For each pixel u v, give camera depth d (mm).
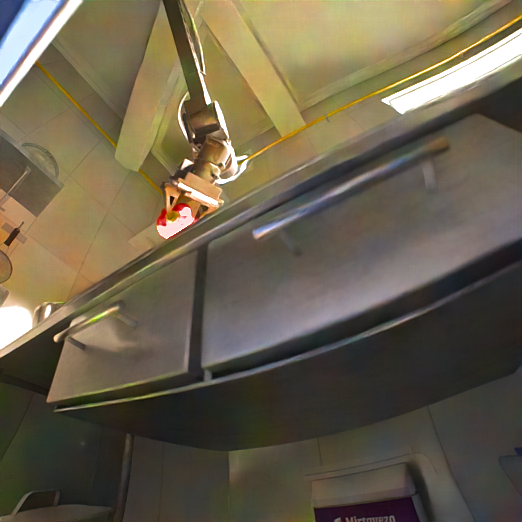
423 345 222
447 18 1698
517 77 211
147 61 1406
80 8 1526
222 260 302
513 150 182
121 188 1793
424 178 220
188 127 536
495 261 159
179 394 257
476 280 180
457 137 225
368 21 1717
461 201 187
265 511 647
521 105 253
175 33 493
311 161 306
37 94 1323
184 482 821
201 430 397
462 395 588
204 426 373
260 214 352
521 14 1357
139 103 1590
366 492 453
